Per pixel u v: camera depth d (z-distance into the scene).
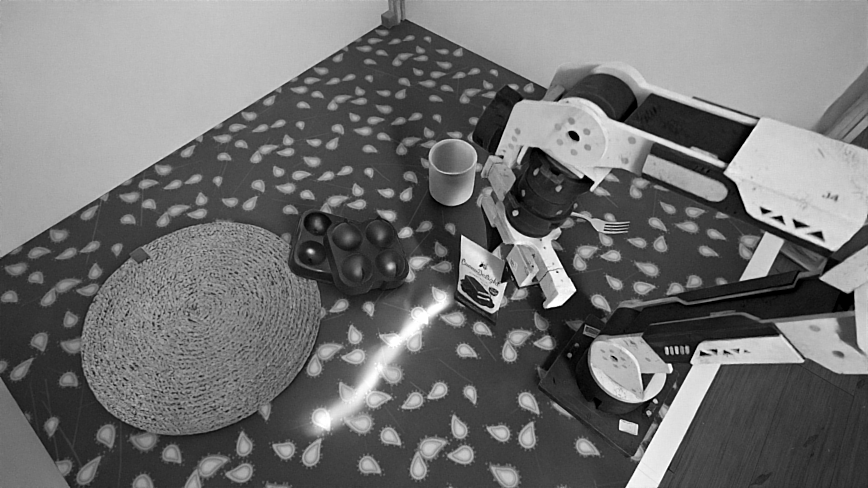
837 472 1.375
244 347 0.634
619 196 0.826
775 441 1.424
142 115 0.804
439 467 0.578
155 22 0.738
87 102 0.726
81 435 0.600
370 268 0.670
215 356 0.625
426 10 1.085
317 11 0.968
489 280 0.575
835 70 0.642
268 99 0.978
